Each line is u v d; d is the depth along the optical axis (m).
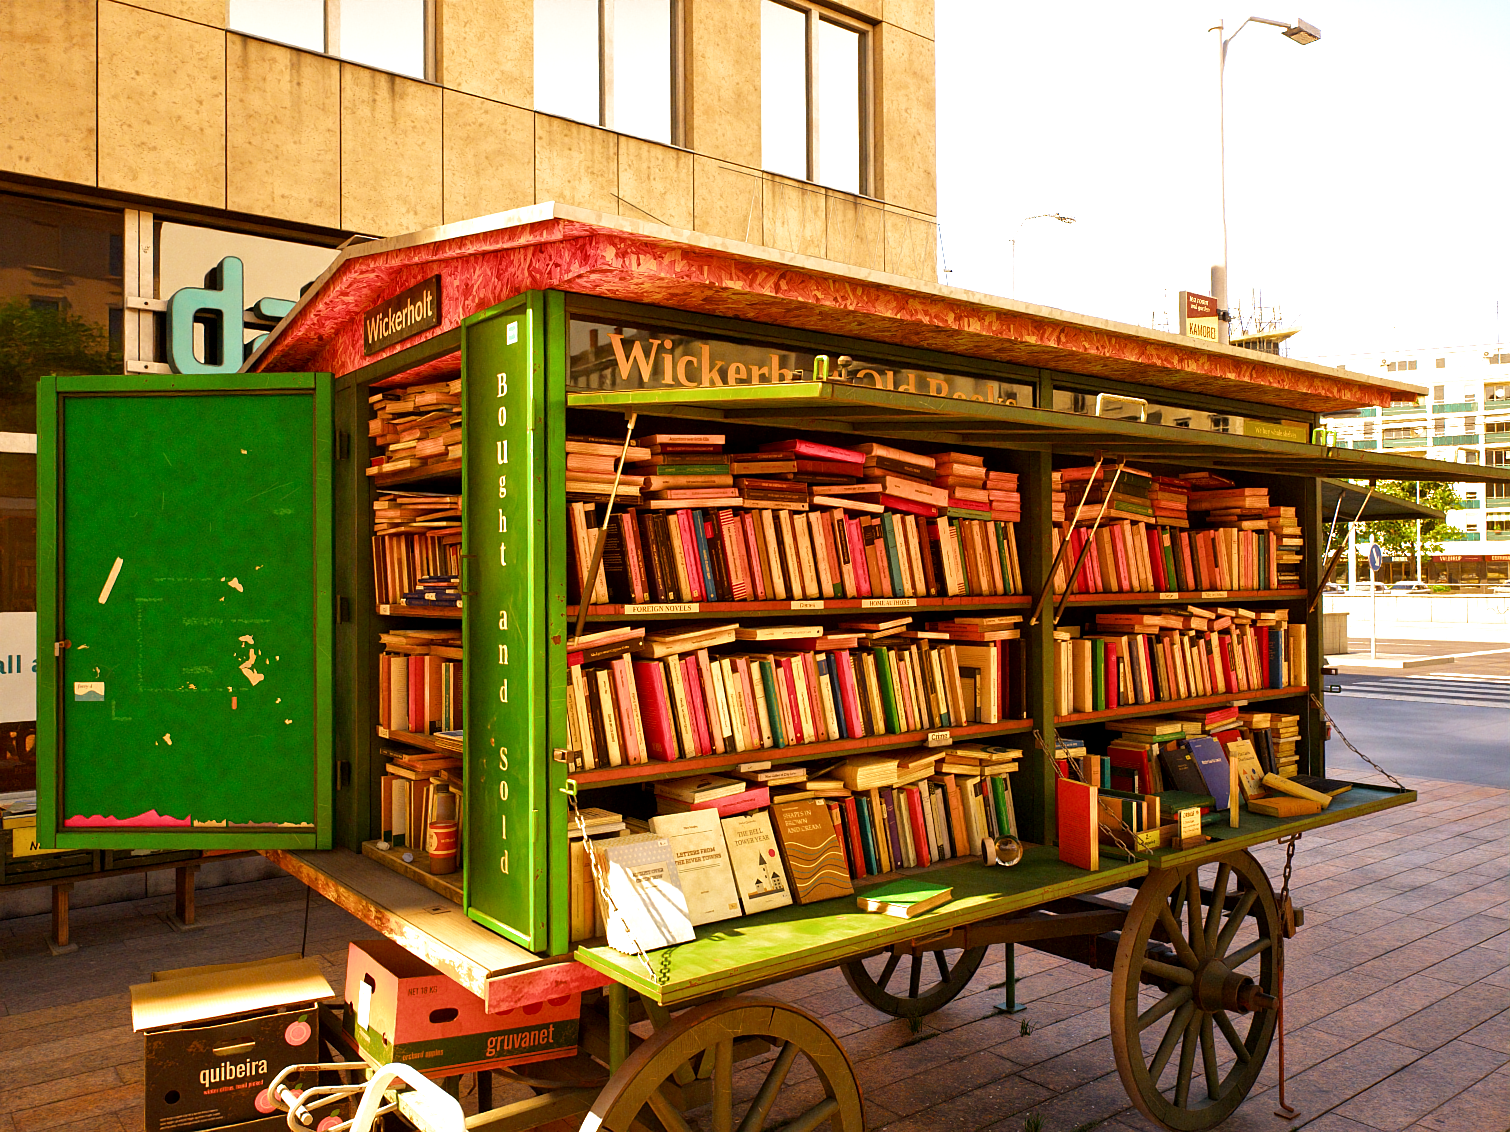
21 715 6.674
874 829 2.953
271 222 7.422
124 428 3.275
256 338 7.262
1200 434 2.337
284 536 3.253
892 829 2.990
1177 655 3.763
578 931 2.428
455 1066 2.898
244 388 3.240
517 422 2.391
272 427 3.258
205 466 3.265
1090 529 3.496
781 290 2.438
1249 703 4.403
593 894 2.458
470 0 8.149
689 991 2.126
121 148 6.808
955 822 3.124
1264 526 4.103
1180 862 3.080
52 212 6.889
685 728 2.598
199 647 3.258
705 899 2.516
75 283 6.956
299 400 3.256
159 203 7.035
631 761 2.511
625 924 2.214
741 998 2.734
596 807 2.773
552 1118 2.872
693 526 2.614
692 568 2.615
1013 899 2.673
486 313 2.487
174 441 3.269
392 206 7.787
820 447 2.847
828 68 10.400
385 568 3.224
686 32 9.378
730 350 2.631
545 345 2.349
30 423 9.851
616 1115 2.497
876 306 2.604
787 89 10.107
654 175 9.060
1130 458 3.445
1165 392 3.648
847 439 3.279
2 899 6.388
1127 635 3.663
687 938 2.383
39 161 6.558
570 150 8.612
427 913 2.640
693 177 9.295
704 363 2.586
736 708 2.686
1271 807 3.603
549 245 2.341
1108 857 3.084
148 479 3.271
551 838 2.328
